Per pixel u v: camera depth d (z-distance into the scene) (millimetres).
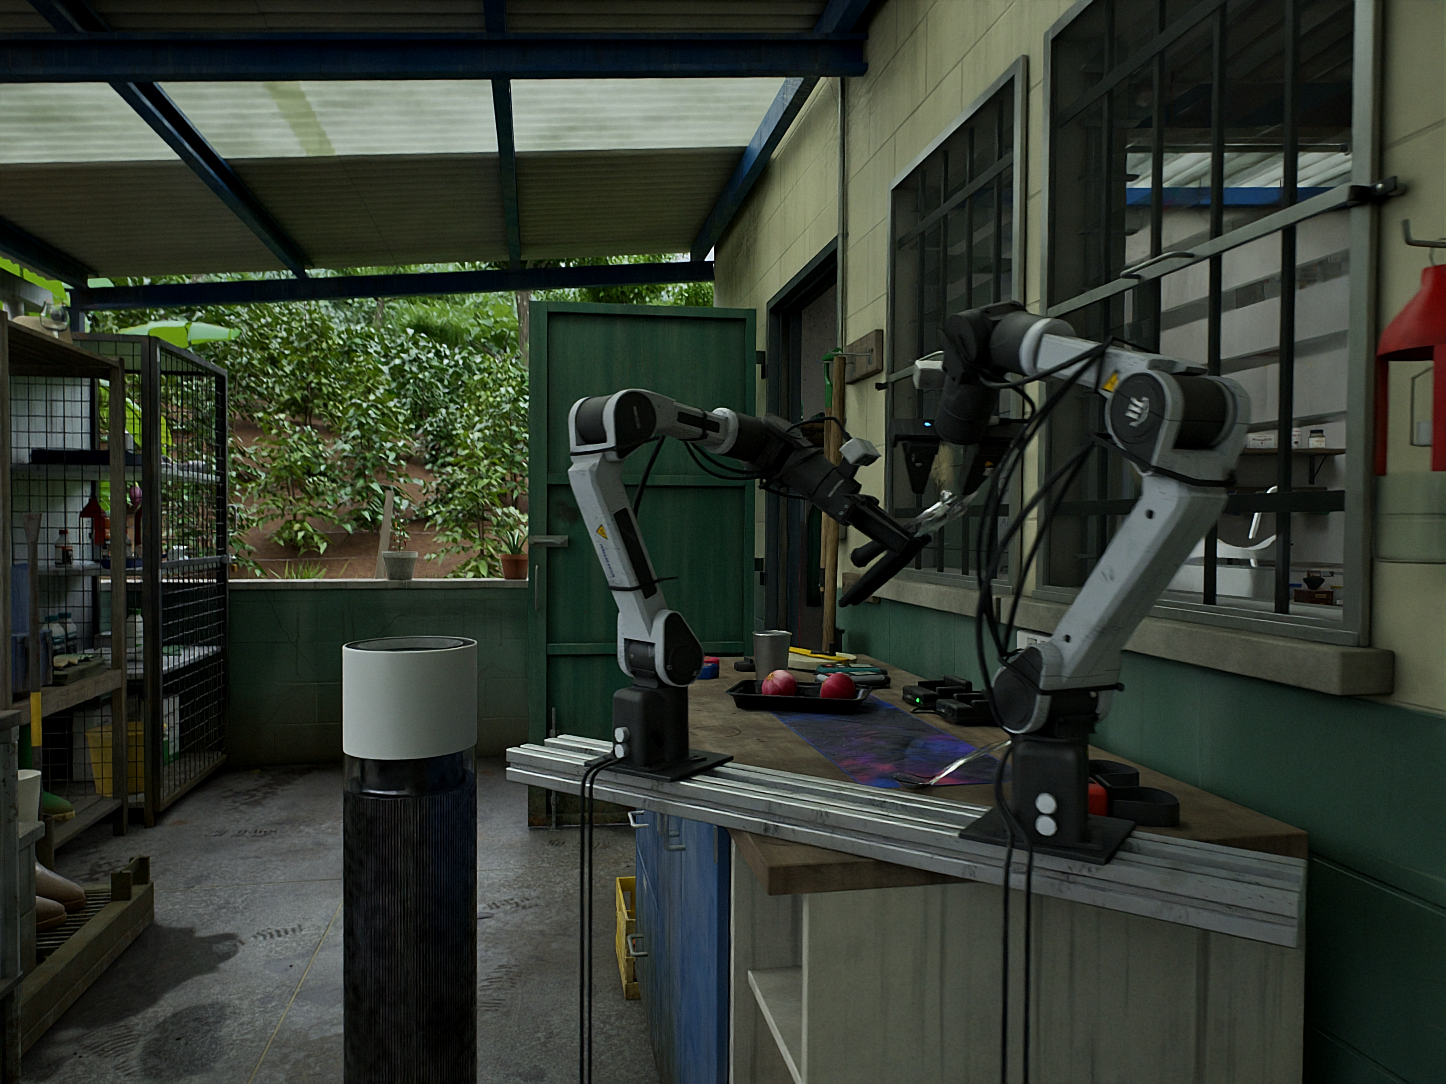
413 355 22556
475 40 2534
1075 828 851
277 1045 2199
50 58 2357
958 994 974
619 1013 2353
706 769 1133
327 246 4530
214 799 4142
